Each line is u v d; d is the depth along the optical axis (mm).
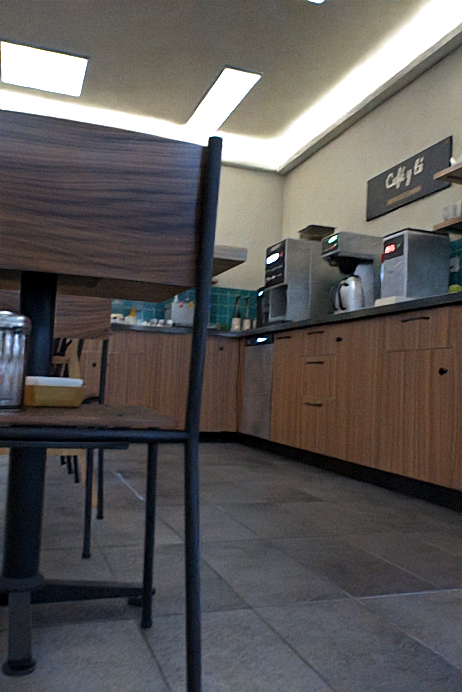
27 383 997
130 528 2024
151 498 1204
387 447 2952
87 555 1670
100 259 789
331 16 3670
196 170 823
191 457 842
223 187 5680
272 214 5839
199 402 847
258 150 5819
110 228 789
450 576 1653
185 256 832
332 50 4040
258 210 5791
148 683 999
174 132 5492
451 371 2553
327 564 1714
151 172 799
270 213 5832
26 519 1250
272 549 1844
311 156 5358
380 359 3056
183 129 5365
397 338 2930
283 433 4088
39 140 751
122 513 2243
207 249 823
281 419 4132
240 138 5562
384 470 2964
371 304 3849
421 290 3349
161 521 2144
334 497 2759
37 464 1266
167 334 4800
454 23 3632
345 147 4791
